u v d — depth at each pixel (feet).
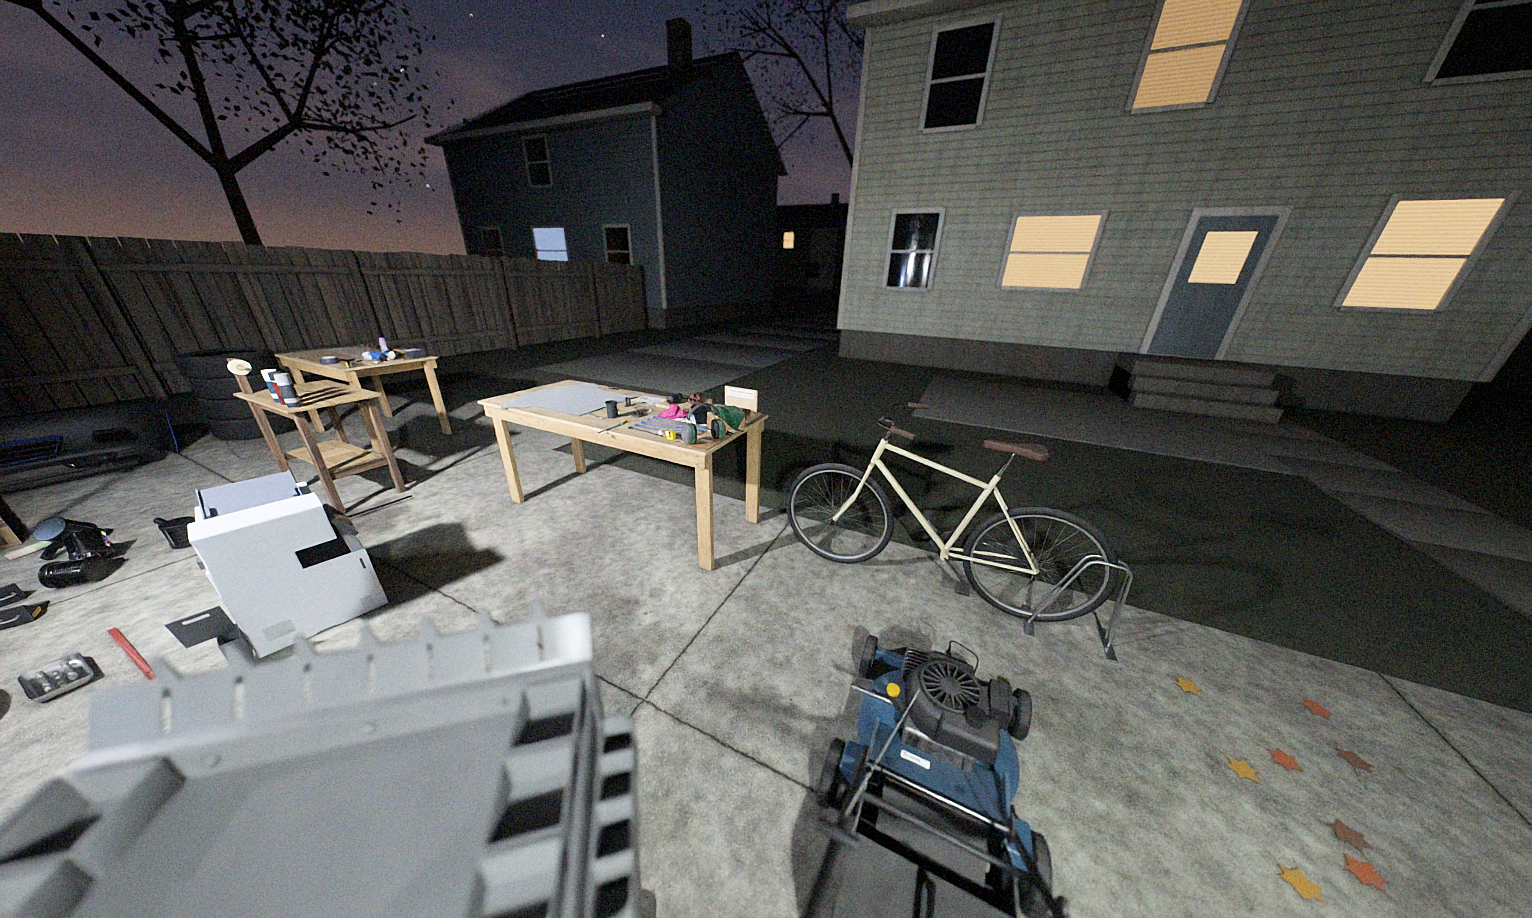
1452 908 4.097
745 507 10.705
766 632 6.987
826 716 5.685
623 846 1.967
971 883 3.454
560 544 9.029
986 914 3.078
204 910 1.565
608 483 11.669
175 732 1.948
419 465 12.332
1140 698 6.083
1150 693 6.163
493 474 11.951
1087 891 4.127
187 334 17.874
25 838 1.646
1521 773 5.286
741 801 4.738
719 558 8.759
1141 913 3.994
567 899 1.487
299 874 1.665
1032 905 3.705
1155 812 4.767
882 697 5.100
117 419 12.228
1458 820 4.789
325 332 21.667
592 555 8.718
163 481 10.990
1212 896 4.122
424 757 2.073
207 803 1.871
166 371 17.590
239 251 18.669
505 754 2.098
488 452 13.343
